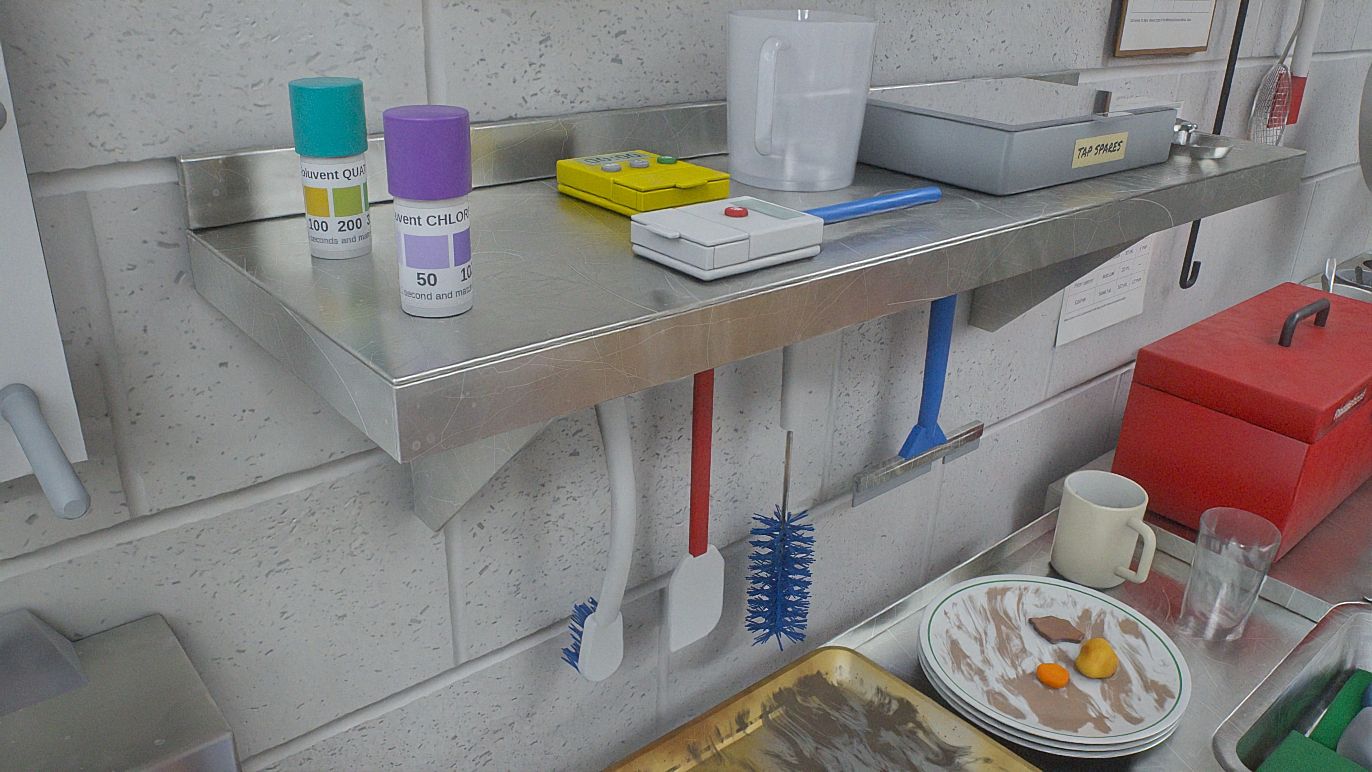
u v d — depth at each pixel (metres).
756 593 0.922
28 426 0.437
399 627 0.726
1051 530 1.136
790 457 0.878
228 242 0.518
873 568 1.130
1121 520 0.996
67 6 0.470
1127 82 1.145
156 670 0.551
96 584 0.572
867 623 0.934
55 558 0.552
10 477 0.485
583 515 0.809
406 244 0.417
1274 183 0.873
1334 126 1.649
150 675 0.547
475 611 0.768
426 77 0.602
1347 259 1.939
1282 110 1.356
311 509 0.648
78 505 0.390
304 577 0.661
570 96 0.672
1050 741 0.792
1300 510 1.116
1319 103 1.569
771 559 0.921
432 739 0.783
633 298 0.460
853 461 1.033
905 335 1.019
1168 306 1.428
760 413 0.911
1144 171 0.774
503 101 0.641
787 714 0.827
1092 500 1.075
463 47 0.611
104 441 0.549
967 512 1.232
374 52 0.576
